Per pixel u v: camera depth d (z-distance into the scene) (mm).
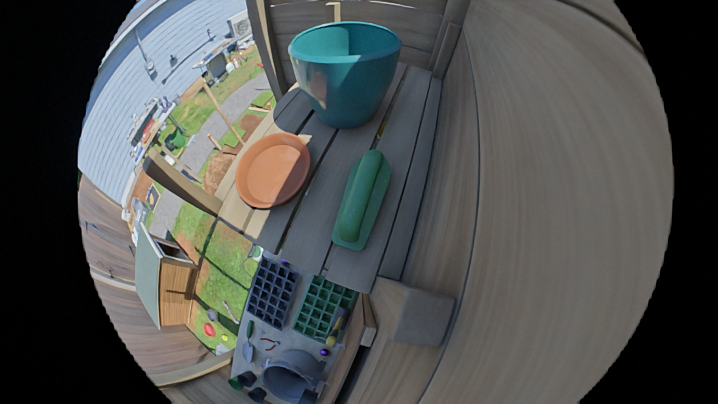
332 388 236
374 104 313
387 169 291
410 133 375
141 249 686
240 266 1488
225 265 1457
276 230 268
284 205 288
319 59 202
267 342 606
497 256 76
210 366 378
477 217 112
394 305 101
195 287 1240
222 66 2936
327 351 618
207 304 1174
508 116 100
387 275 255
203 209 228
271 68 653
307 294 732
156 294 580
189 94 2840
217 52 2229
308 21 478
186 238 1472
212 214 253
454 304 89
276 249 257
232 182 295
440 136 323
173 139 1885
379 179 282
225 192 285
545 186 56
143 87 1265
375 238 279
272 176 300
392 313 97
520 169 78
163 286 721
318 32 277
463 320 76
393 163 339
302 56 206
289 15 455
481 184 121
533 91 71
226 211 270
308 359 556
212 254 1475
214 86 2768
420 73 488
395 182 323
